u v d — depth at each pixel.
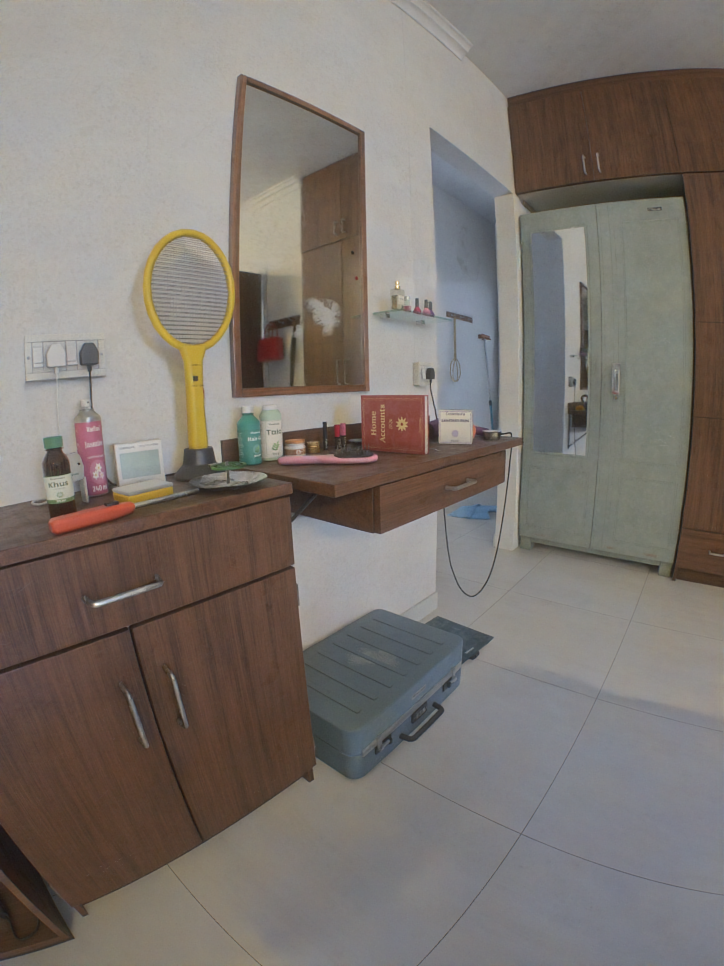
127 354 0.838
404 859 0.767
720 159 1.428
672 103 1.474
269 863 0.746
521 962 0.482
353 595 1.503
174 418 0.945
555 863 0.709
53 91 0.551
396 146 1.388
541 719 1.195
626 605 1.835
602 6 1.094
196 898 0.627
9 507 0.662
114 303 0.796
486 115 1.879
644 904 0.540
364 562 1.528
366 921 0.612
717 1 0.726
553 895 0.628
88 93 0.613
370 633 1.408
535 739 1.115
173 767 0.677
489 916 0.604
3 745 0.439
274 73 0.951
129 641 0.609
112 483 0.809
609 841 0.734
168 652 0.663
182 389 0.951
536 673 1.427
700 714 1.078
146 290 0.745
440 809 0.905
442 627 1.736
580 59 1.559
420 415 1.105
